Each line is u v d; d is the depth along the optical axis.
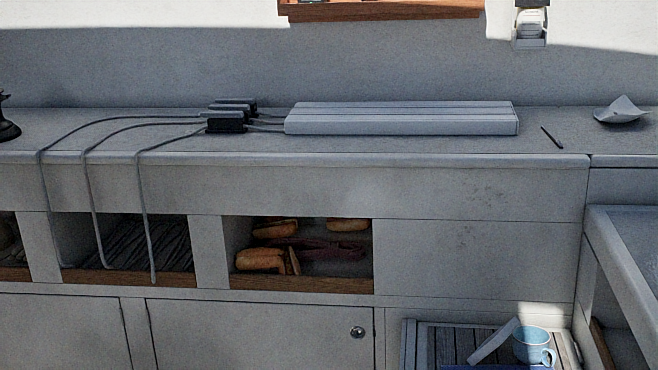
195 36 2.094
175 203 1.814
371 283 1.826
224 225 1.840
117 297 1.973
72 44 2.164
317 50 2.056
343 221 2.189
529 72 1.991
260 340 1.958
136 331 2.011
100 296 1.982
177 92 2.178
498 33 1.959
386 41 2.015
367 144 1.754
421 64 2.028
